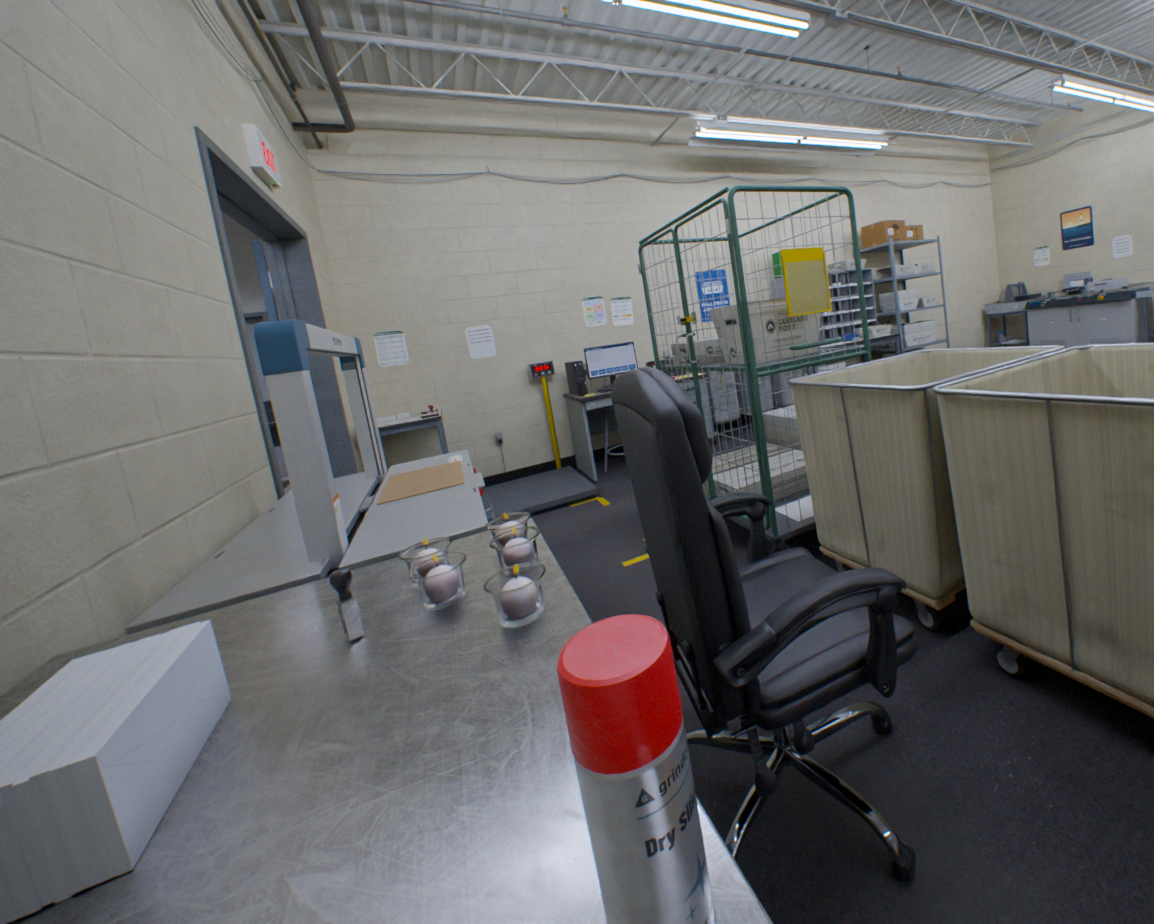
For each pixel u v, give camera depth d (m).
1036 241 7.278
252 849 0.385
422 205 4.029
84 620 0.838
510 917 0.315
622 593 2.252
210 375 1.494
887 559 1.741
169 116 1.529
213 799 0.438
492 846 0.365
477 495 1.335
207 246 1.643
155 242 1.317
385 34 3.174
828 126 5.013
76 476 0.887
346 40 3.119
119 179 1.198
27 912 0.346
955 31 4.214
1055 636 1.254
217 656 0.575
